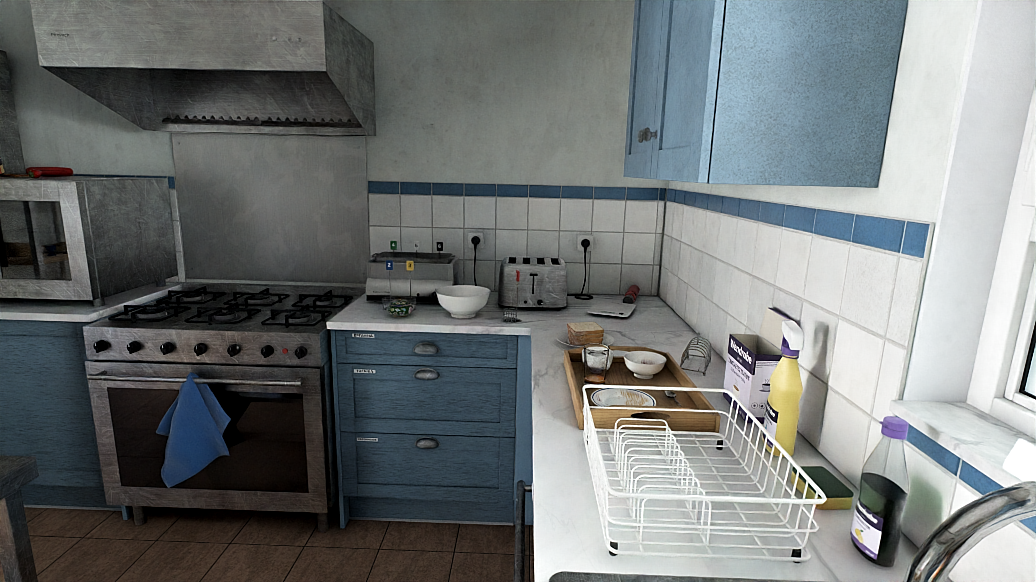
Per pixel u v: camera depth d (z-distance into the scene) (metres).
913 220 0.922
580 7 2.404
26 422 2.272
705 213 1.992
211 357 2.084
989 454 0.764
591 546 0.876
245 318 2.180
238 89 2.476
